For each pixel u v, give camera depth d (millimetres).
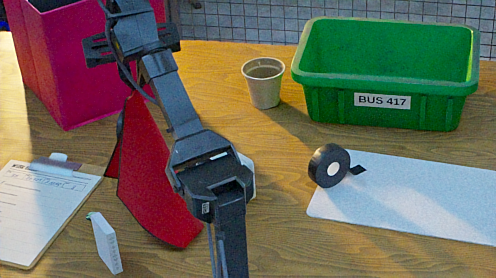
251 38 3967
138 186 1622
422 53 2055
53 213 1763
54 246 1697
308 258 1650
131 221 1744
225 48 2229
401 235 1689
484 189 1779
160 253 1672
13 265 1656
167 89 1326
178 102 1328
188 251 1674
